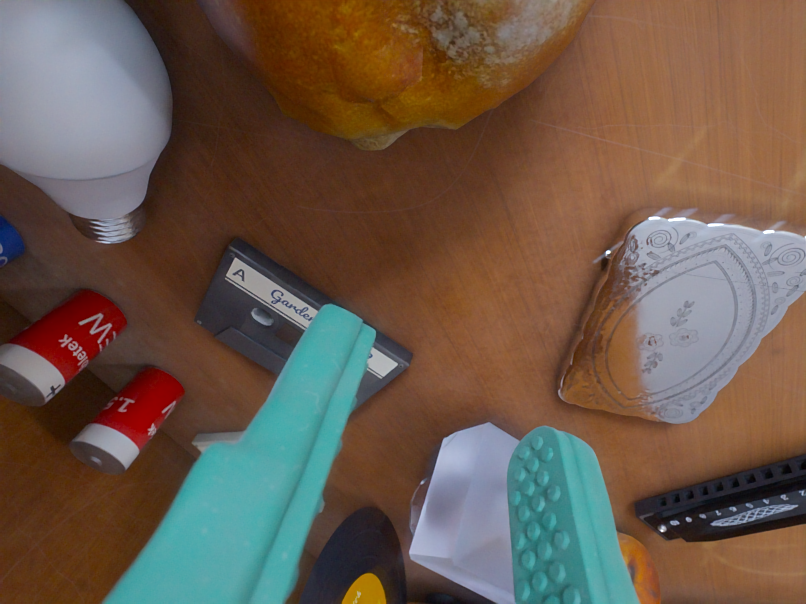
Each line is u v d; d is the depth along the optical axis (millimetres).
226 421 299
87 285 236
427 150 145
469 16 75
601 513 71
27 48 99
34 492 256
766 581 271
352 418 260
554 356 191
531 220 152
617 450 222
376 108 97
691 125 123
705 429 198
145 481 312
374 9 75
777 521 201
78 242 215
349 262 183
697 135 124
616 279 150
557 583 64
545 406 213
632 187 137
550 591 65
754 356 167
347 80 87
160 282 220
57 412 275
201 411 298
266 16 78
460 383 217
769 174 126
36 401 206
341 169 156
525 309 178
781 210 131
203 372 265
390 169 152
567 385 189
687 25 109
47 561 254
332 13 74
